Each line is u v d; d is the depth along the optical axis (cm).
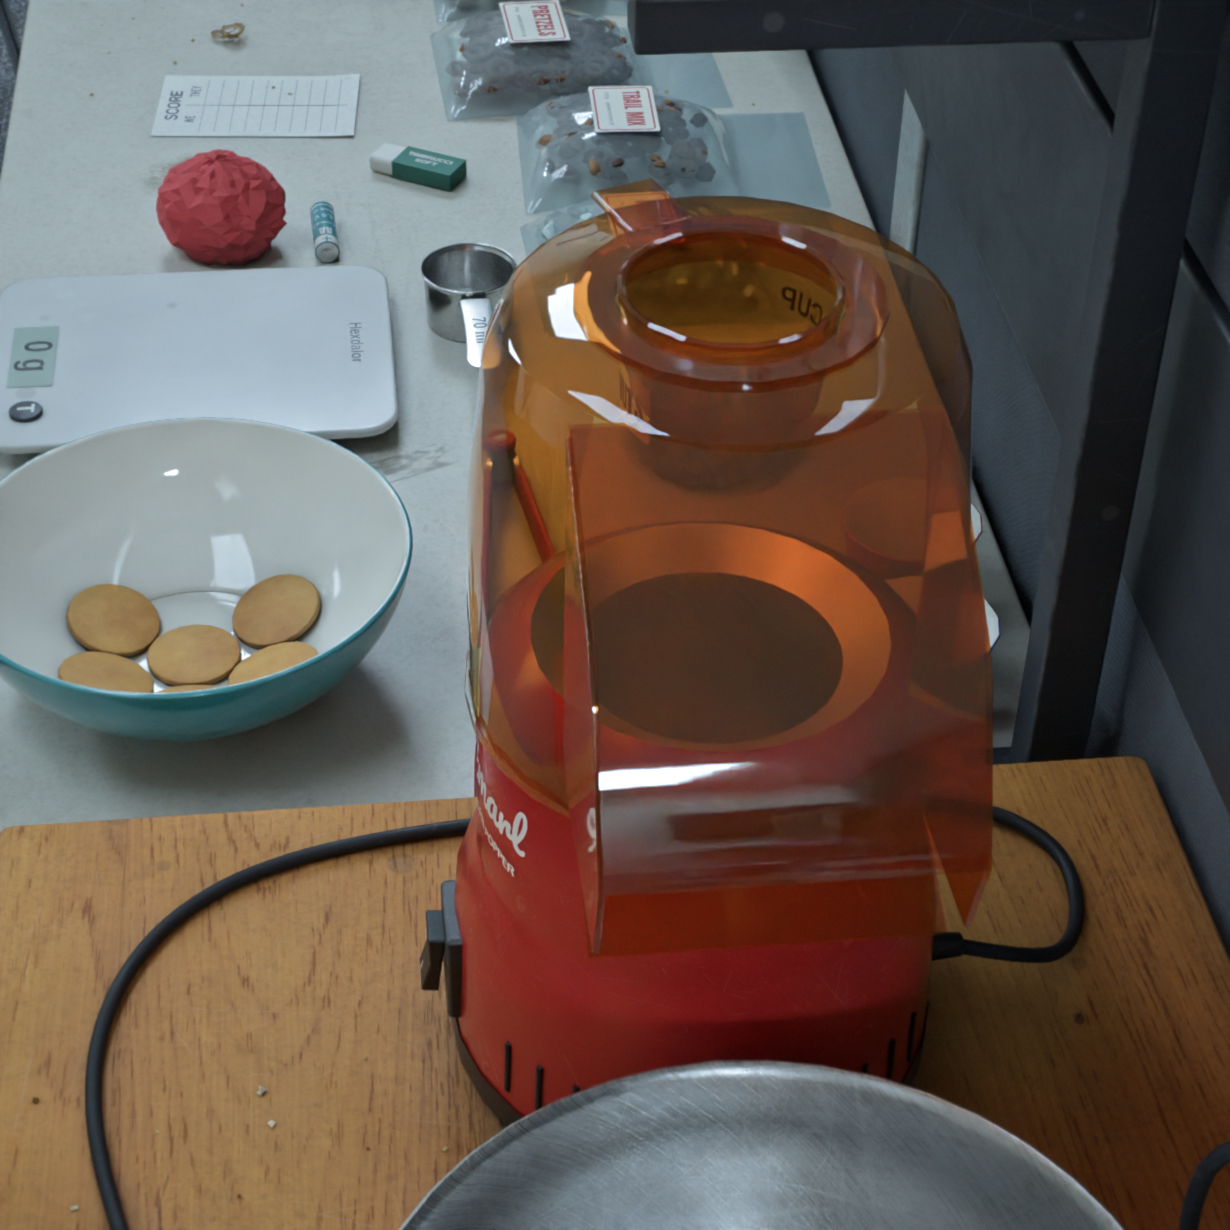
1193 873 99.0
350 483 118.0
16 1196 85.2
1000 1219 76.7
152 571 119.5
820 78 168.7
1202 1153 87.7
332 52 167.4
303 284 140.5
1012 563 126.0
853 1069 83.8
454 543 124.7
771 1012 80.5
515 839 80.2
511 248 147.6
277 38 168.9
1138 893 97.8
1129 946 95.5
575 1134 76.9
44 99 161.2
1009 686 116.9
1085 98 108.5
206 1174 86.1
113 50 167.0
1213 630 95.8
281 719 113.9
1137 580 104.9
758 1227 79.4
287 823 99.9
